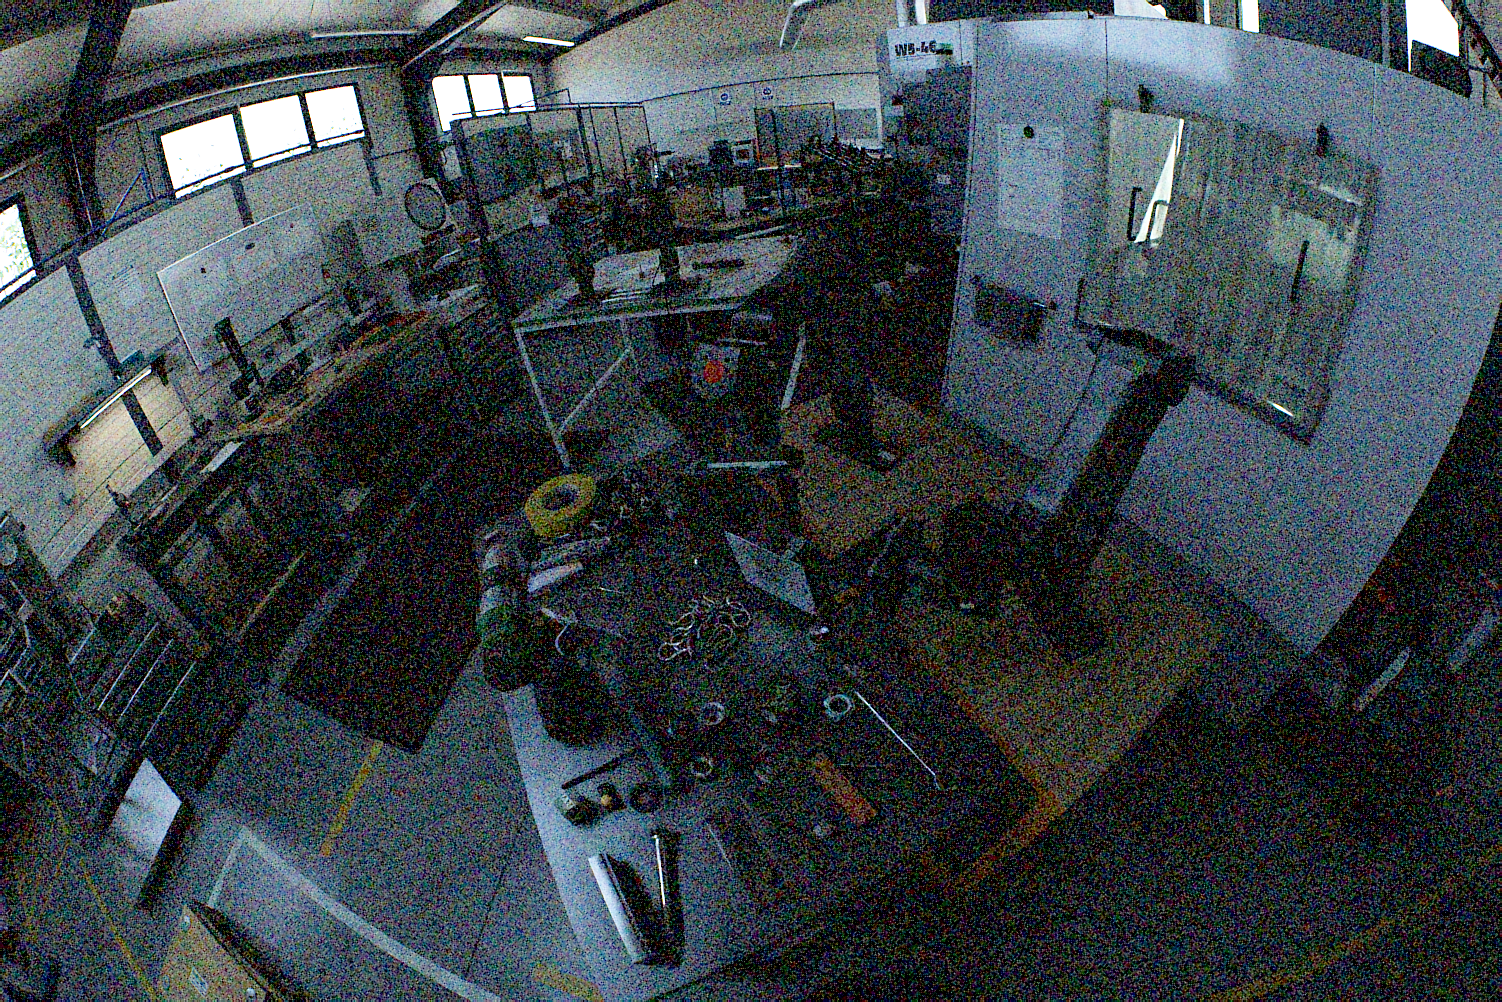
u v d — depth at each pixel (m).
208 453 1.613
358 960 0.877
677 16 6.944
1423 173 0.273
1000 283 1.356
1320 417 0.674
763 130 6.704
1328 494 0.697
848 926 1.014
